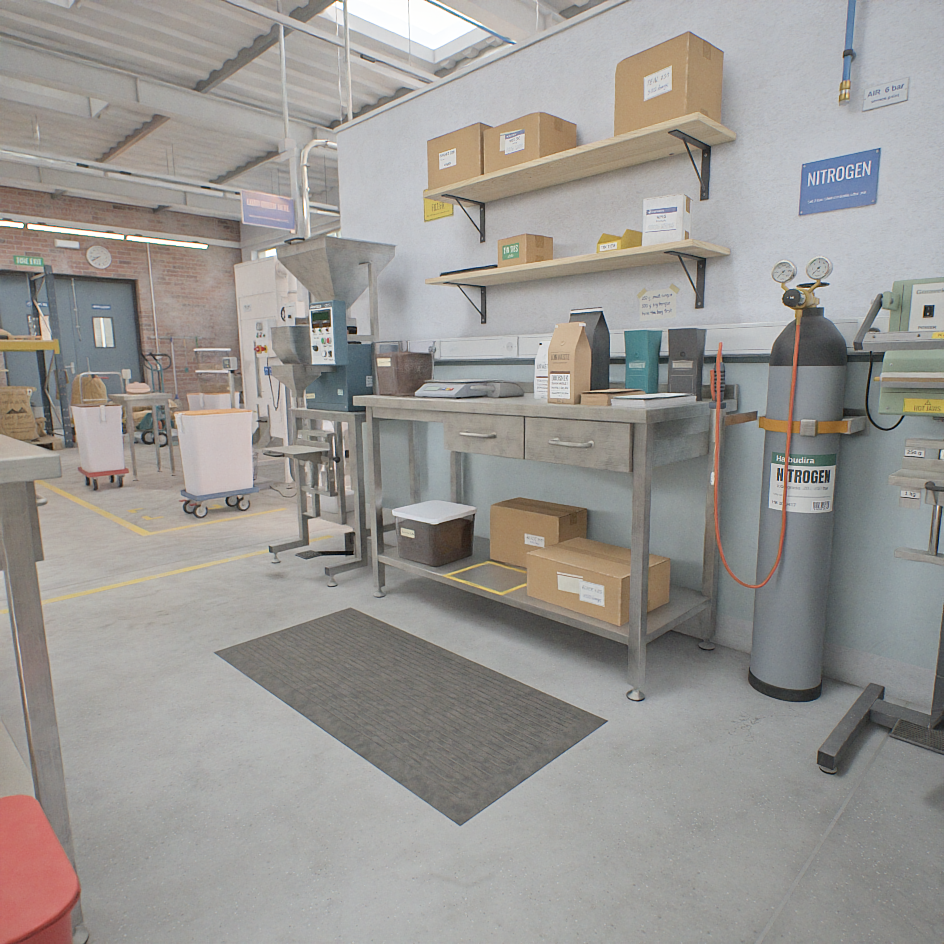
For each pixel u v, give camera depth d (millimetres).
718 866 1340
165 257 11636
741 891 1276
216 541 3868
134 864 1367
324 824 1478
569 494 2779
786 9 1961
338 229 10493
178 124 7456
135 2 4928
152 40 5556
